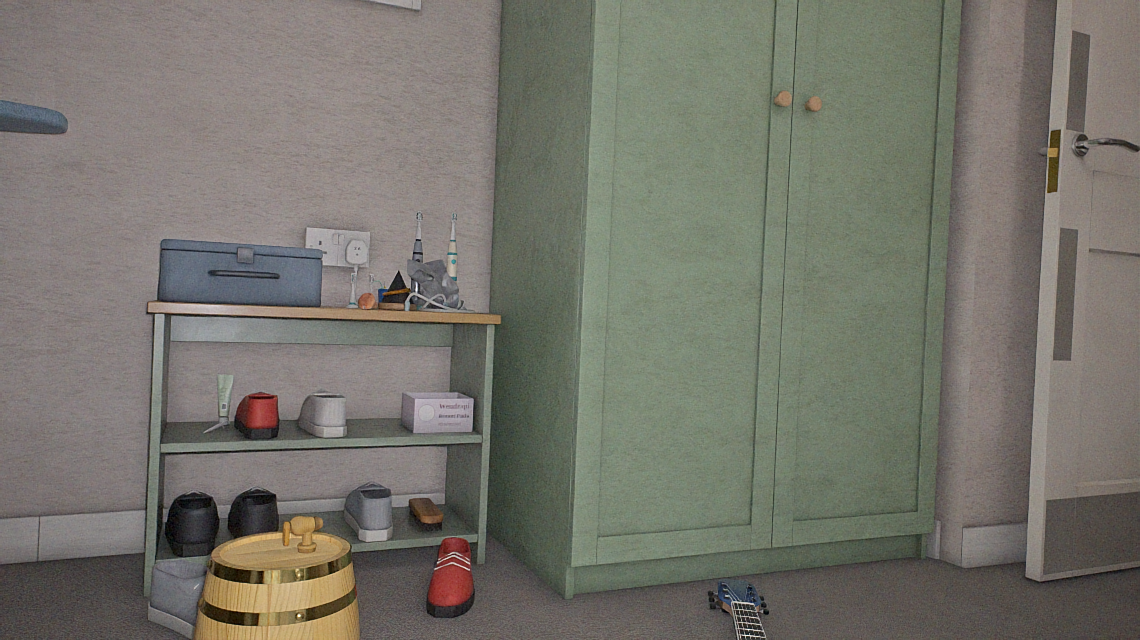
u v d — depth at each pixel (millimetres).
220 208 1858
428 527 1814
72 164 1741
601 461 1632
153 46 1795
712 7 1702
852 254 1877
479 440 1810
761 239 1773
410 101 2025
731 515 1764
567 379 1648
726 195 1732
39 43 1711
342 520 1881
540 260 1803
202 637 999
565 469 1642
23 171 1706
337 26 1949
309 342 1911
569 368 1640
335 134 1955
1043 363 1862
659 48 1655
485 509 1819
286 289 1650
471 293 2104
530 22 1909
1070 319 1873
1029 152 2015
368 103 1984
